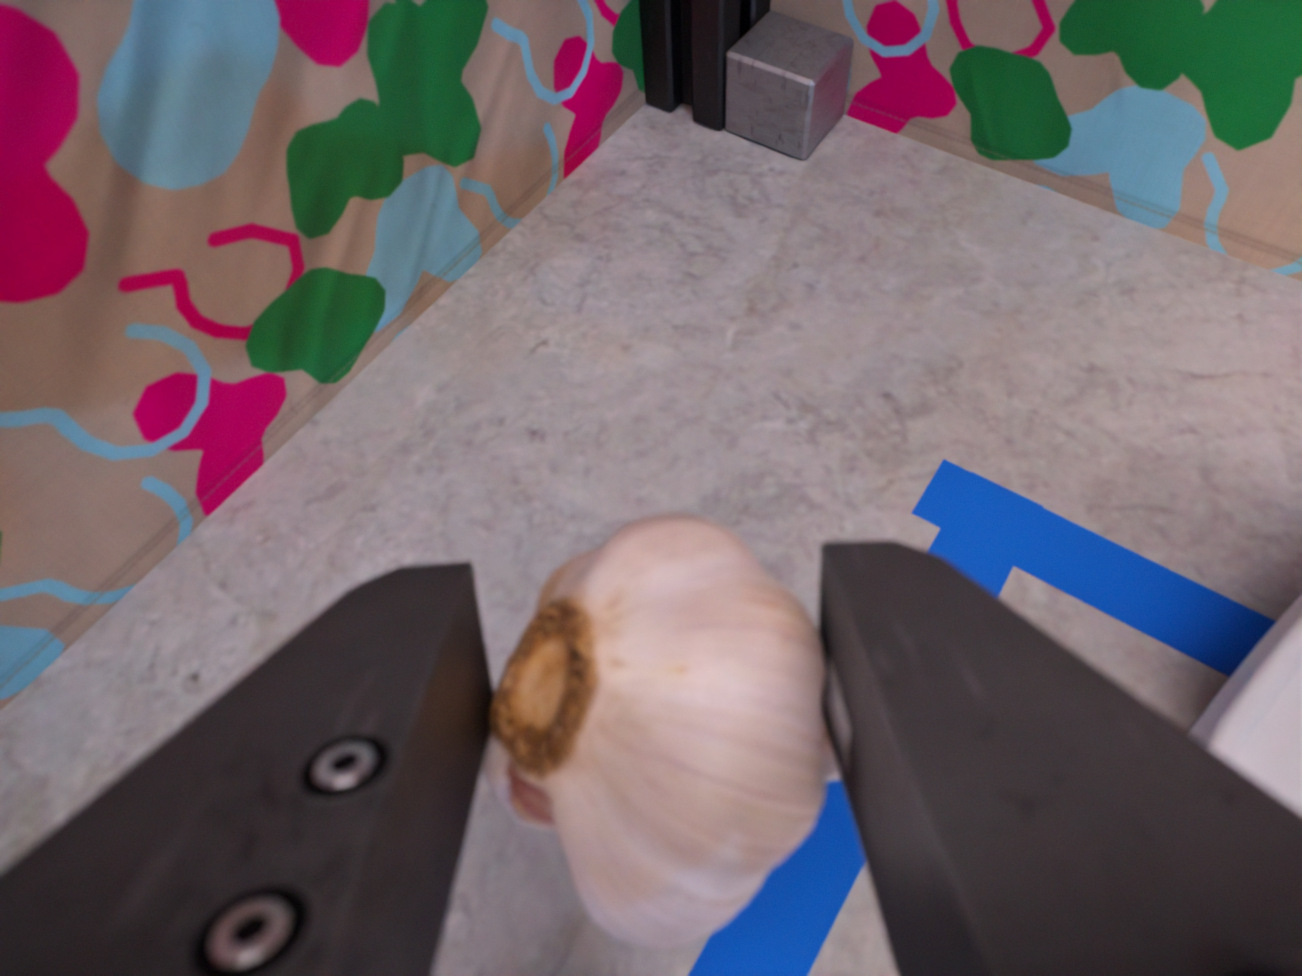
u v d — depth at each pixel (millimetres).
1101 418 290
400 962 79
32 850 75
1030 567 261
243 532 272
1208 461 280
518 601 259
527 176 335
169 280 227
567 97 334
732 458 284
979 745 82
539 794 127
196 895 69
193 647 252
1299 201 301
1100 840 71
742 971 207
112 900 69
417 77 266
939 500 274
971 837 72
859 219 342
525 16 294
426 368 306
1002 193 348
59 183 194
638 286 325
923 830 75
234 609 259
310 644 101
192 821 77
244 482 282
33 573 232
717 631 105
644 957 209
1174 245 331
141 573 263
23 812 229
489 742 124
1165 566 261
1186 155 310
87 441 228
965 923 65
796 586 260
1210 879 68
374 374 305
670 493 277
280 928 66
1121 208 338
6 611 231
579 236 339
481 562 266
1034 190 349
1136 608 254
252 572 265
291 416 287
